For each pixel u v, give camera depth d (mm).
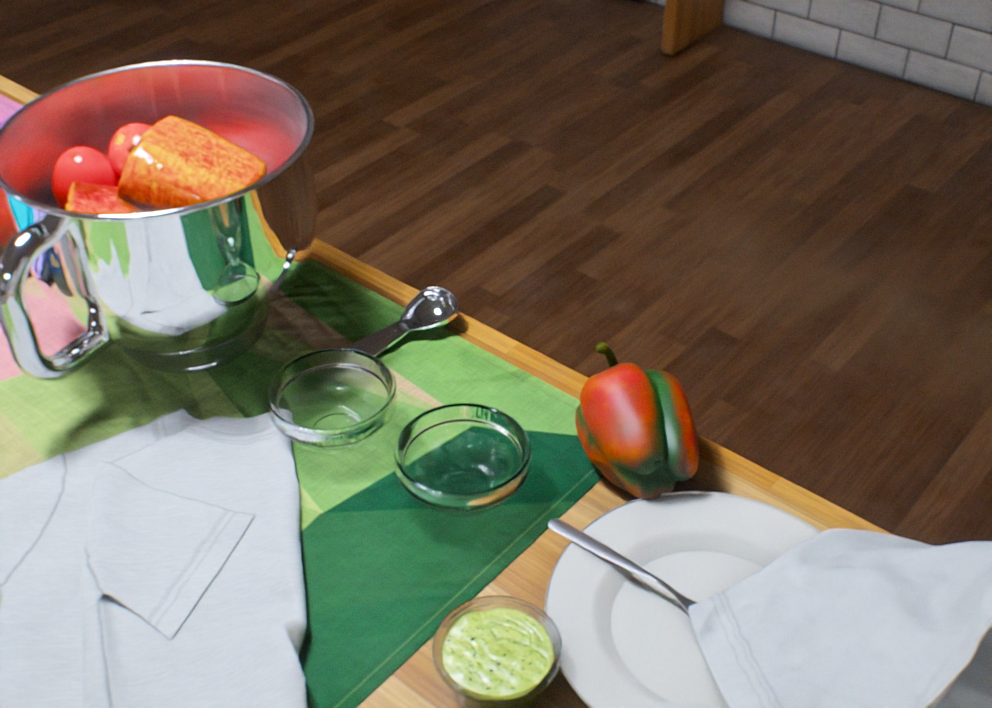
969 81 3148
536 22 3587
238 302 840
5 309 778
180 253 793
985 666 641
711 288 2542
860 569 712
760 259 2622
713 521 777
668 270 2595
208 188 803
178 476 828
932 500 2061
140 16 3655
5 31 3583
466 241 2690
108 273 798
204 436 854
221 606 740
